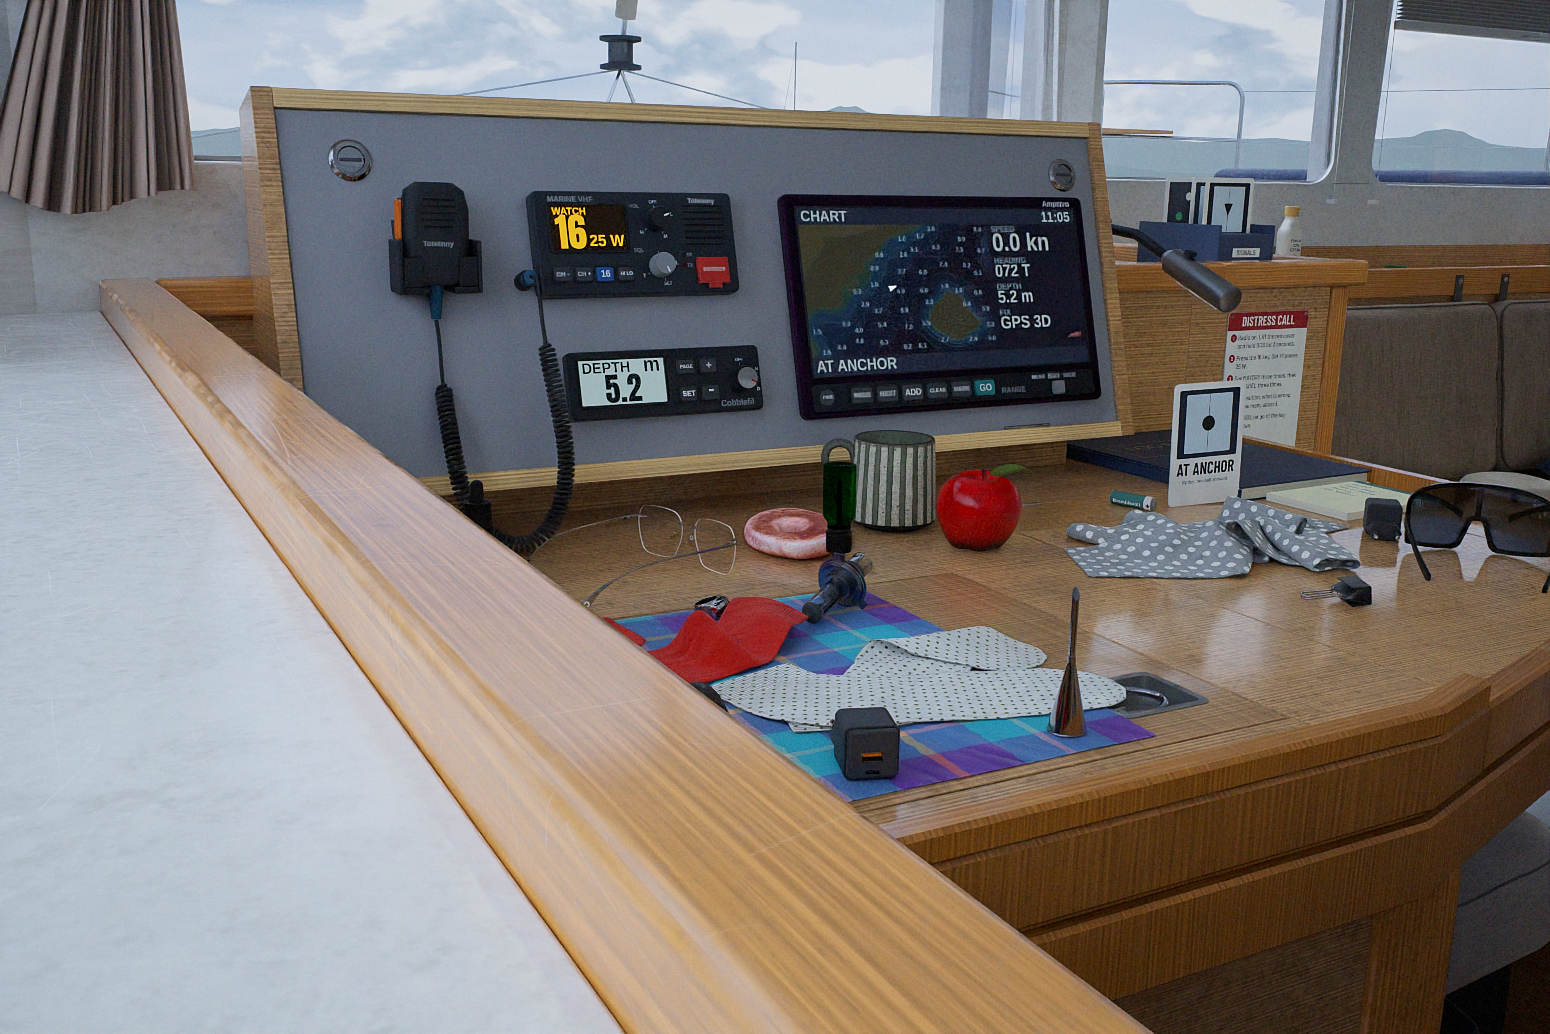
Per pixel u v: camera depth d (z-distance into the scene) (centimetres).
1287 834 84.4
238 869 27.2
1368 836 89.1
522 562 38.7
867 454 136.6
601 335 136.2
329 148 125.5
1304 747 83.5
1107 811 76.7
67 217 123.9
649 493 147.8
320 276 124.5
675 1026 20.6
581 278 133.1
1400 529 140.0
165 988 23.2
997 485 130.1
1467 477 288.6
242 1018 22.5
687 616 110.7
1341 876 87.8
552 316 134.1
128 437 69.2
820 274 146.2
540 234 131.9
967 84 266.9
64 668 37.7
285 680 37.2
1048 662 102.2
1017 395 156.9
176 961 24.0
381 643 36.0
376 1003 22.9
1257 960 89.1
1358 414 306.4
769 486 154.4
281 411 61.2
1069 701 88.0
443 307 129.4
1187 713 92.9
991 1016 18.2
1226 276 187.6
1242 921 84.1
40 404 77.9
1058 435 160.2
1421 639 109.0
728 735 27.0
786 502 150.1
